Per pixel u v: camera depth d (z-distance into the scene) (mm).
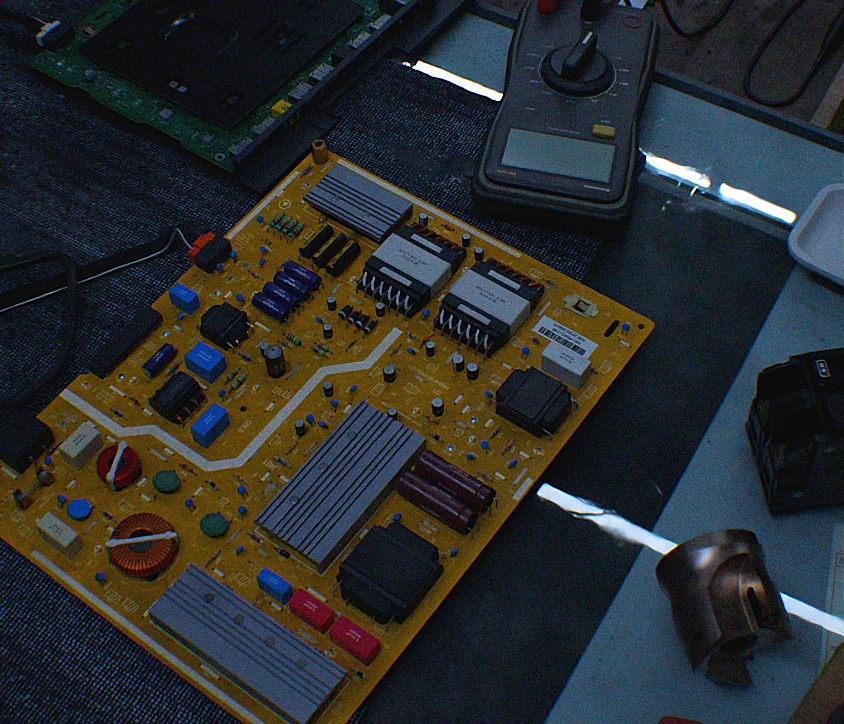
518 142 797
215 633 634
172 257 795
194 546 673
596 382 725
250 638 630
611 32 865
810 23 1035
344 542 667
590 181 778
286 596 648
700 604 603
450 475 678
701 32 1025
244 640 629
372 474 683
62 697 629
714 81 998
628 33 864
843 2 1050
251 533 676
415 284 757
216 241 785
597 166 785
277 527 666
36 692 631
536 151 793
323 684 616
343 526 665
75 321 756
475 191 785
